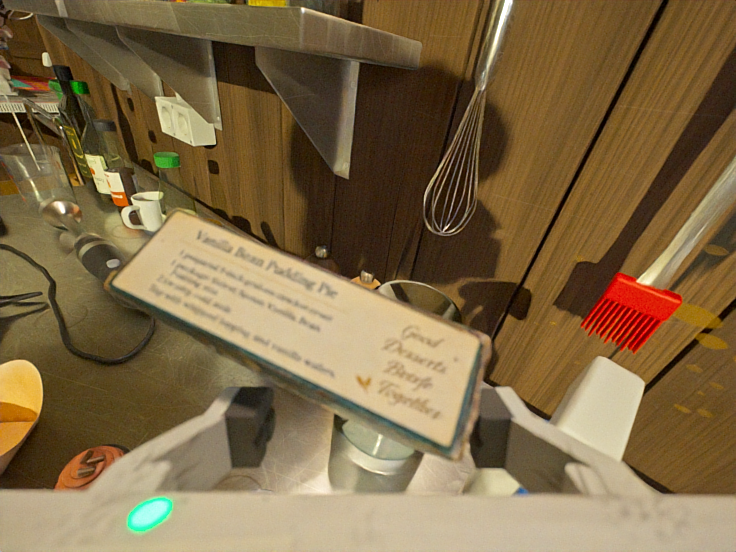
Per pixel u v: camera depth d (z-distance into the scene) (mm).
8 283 551
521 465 85
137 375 435
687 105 234
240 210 709
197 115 611
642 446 348
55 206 676
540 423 83
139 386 422
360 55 276
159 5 323
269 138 550
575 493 65
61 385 410
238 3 477
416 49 329
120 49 646
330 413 425
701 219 215
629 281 250
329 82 380
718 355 277
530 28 274
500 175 335
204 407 410
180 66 541
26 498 54
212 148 685
